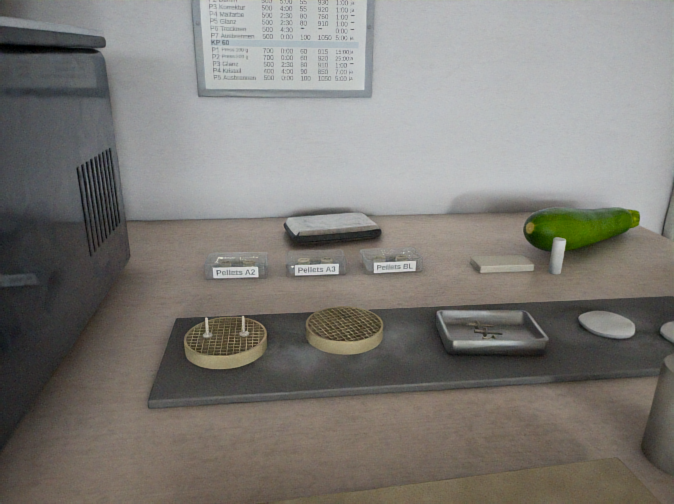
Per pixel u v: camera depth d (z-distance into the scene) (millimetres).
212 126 688
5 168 287
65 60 378
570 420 333
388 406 344
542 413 339
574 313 460
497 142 744
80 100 405
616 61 726
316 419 330
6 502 266
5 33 288
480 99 720
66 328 364
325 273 542
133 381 365
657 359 391
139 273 544
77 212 392
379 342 406
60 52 375
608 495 258
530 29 697
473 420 332
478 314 431
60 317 355
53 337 343
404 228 699
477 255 608
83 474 284
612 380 375
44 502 266
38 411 333
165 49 650
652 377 379
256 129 696
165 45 648
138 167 694
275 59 664
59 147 362
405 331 425
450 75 704
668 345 410
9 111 294
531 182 772
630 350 403
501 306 470
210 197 719
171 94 668
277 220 724
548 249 594
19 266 300
